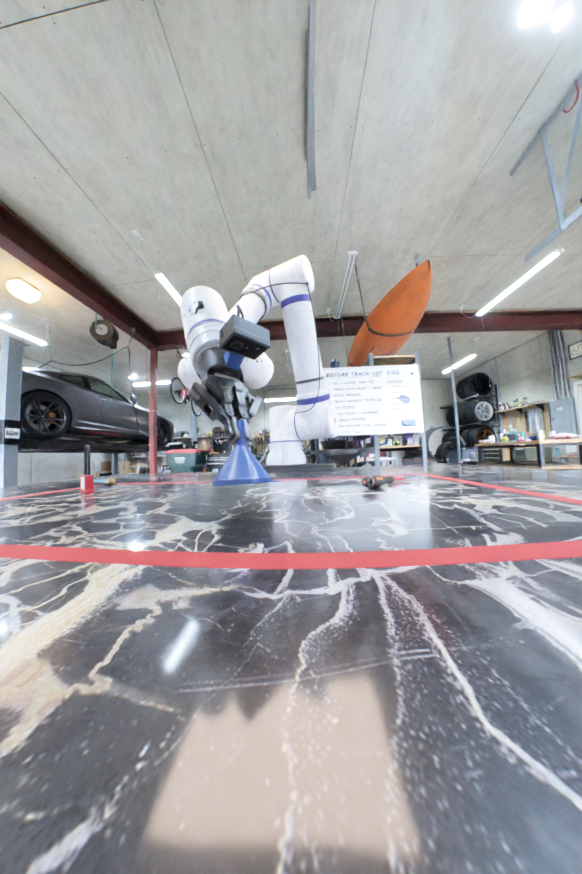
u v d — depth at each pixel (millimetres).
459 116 1417
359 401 1993
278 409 1059
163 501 427
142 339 3750
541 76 1223
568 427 4041
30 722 62
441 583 130
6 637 94
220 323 392
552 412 4324
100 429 3867
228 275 2857
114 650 90
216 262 2638
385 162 1693
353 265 2451
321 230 2287
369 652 87
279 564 167
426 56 1168
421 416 1950
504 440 3284
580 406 3903
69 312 3308
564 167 1683
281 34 1090
